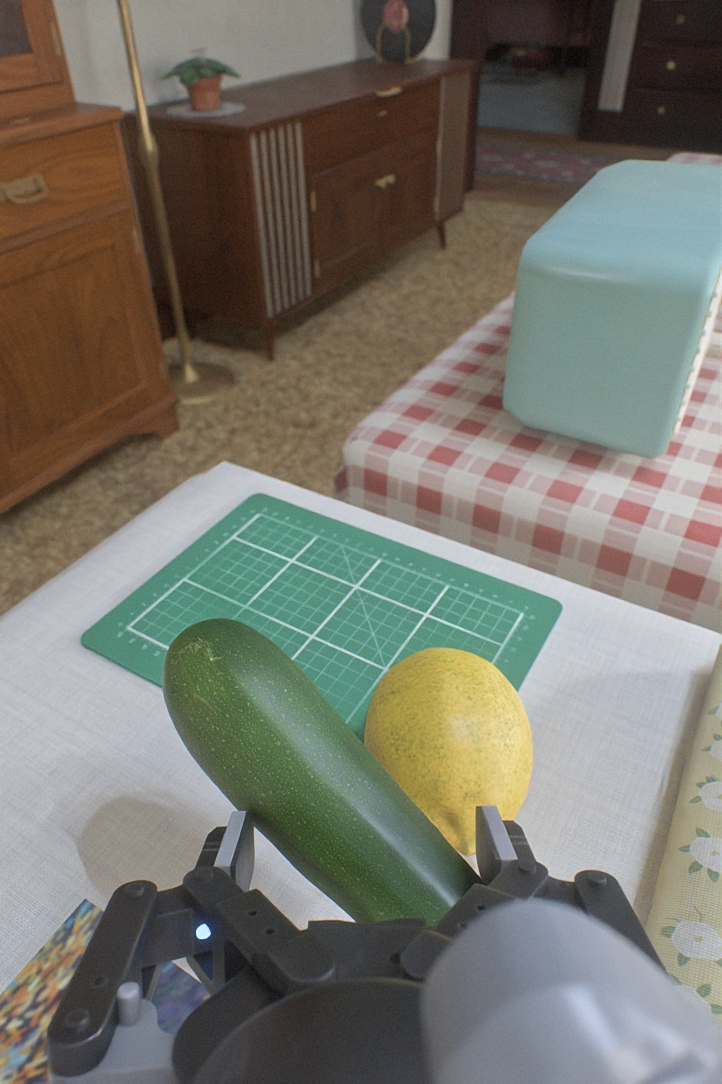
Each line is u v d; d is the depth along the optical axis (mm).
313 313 2696
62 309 1604
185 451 1972
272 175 2033
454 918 184
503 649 429
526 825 346
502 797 300
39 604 466
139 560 499
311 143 2131
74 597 471
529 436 617
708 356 730
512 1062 72
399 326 2599
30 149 1425
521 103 6072
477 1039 74
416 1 2629
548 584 476
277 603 461
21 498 1652
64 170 1501
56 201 1508
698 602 519
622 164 676
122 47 2030
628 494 551
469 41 3460
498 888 204
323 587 472
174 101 2180
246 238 2073
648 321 497
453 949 88
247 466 1916
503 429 626
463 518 590
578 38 7526
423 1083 113
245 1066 123
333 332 2566
